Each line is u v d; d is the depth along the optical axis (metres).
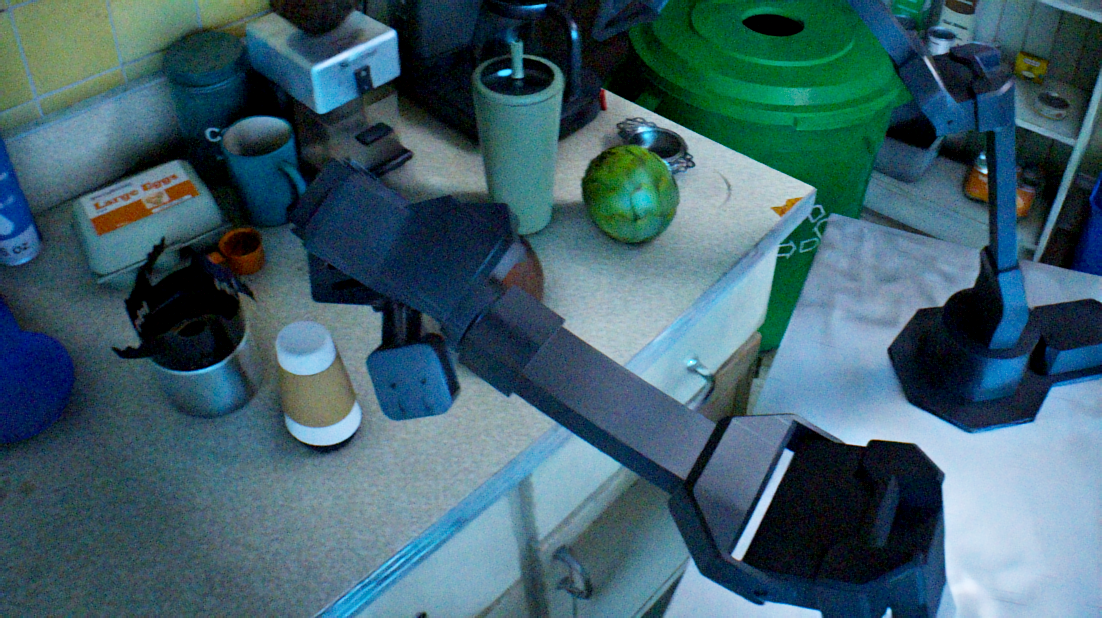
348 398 0.579
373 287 0.399
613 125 1.062
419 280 0.403
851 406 0.902
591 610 0.928
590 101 1.034
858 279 1.104
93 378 0.579
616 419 0.386
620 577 0.970
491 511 0.639
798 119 1.504
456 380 0.473
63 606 0.421
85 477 0.499
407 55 1.023
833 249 1.157
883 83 1.625
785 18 2.047
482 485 0.577
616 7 0.782
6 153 0.652
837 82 1.565
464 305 0.400
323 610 0.453
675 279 0.822
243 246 0.764
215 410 0.574
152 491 0.502
